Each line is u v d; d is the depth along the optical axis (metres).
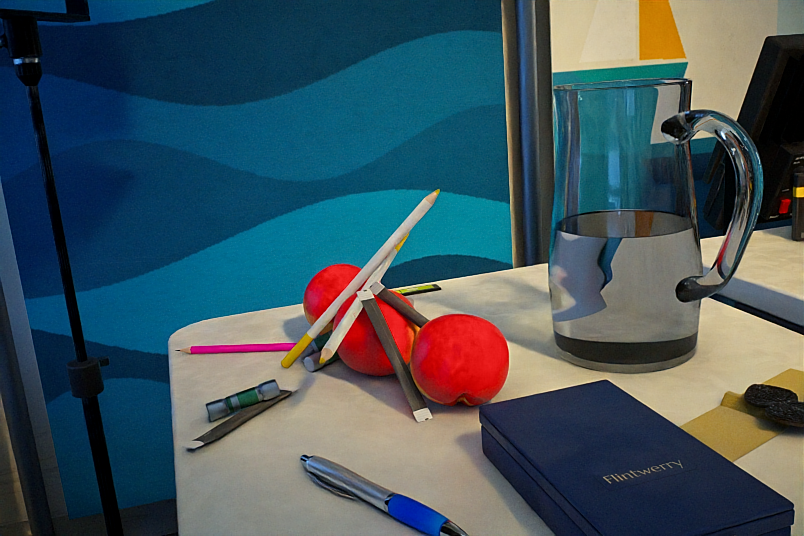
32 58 0.842
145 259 1.393
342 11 1.402
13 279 1.595
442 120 1.500
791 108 1.197
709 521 0.355
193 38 1.339
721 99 1.671
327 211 1.471
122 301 1.396
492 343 0.536
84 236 1.354
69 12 0.951
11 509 1.696
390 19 1.430
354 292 0.637
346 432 0.542
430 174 1.515
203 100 1.365
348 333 0.603
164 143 1.361
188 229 1.404
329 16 1.398
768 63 1.174
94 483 1.450
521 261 1.927
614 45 1.572
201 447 0.537
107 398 1.424
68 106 1.304
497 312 0.763
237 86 1.377
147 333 1.421
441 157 1.515
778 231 0.988
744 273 0.824
